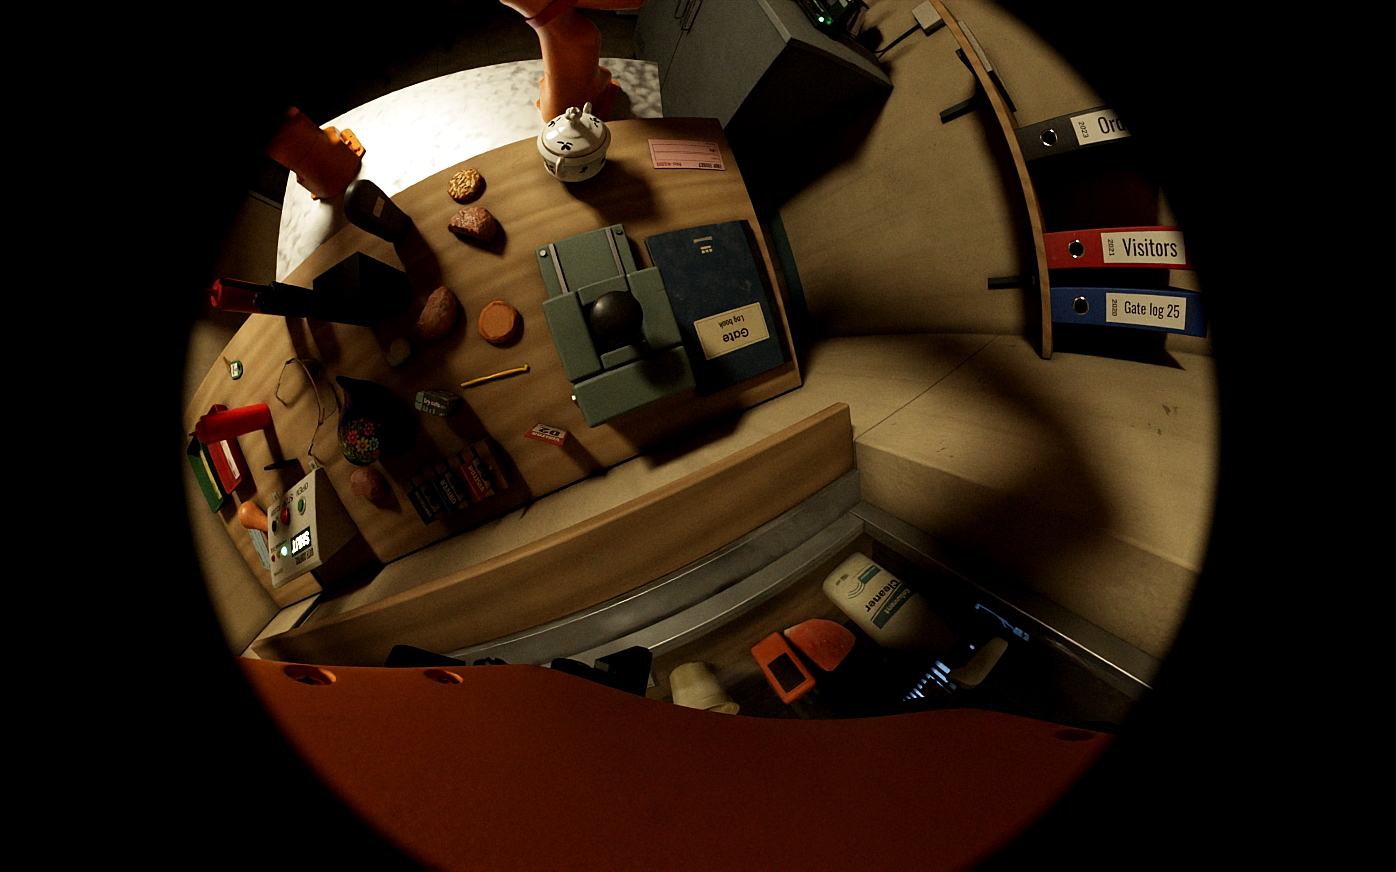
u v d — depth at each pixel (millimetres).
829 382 575
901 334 857
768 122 600
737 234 453
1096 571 70
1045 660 441
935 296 686
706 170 415
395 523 342
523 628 225
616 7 122
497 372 382
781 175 977
